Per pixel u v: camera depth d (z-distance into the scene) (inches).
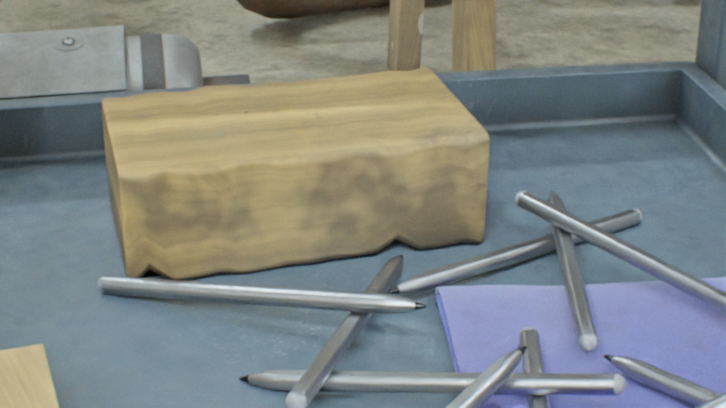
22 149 26.05
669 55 49.55
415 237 22.66
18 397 17.04
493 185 25.33
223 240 21.62
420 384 18.20
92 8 53.95
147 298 21.33
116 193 21.87
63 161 26.12
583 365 19.26
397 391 18.35
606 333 20.09
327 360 18.48
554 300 20.87
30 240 23.07
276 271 22.21
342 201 21.96
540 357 18.74
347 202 22.00
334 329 20.57
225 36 50.73
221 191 21.22
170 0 54.89
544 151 26.81
